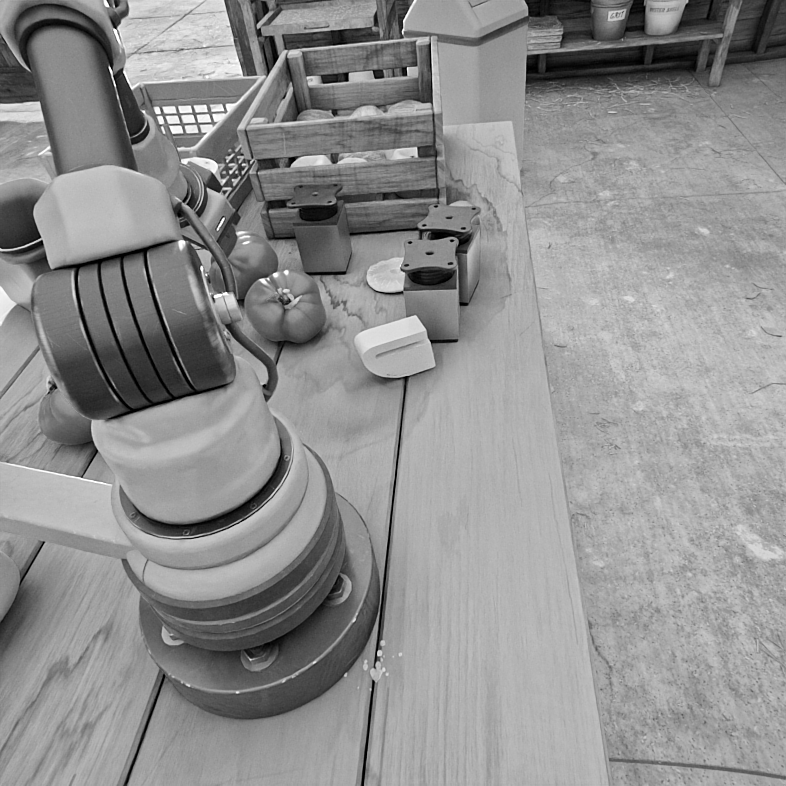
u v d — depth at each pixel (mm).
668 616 1250
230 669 415
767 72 3442
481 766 400
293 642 424
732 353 1802
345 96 1153
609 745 1091
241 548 354
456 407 643
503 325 739
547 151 2967
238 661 419
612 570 1335
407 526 539
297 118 1115
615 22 3259
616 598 1288
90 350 274
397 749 412
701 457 1536
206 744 426
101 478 617
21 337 815
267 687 405
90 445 653
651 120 3118
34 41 338
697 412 1646
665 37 3267
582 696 425
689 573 1314
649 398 1700
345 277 853
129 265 286
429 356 675
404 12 3621
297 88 1121
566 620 465
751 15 3515
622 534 1397
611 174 2722
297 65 1095
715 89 3335
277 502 359
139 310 277
